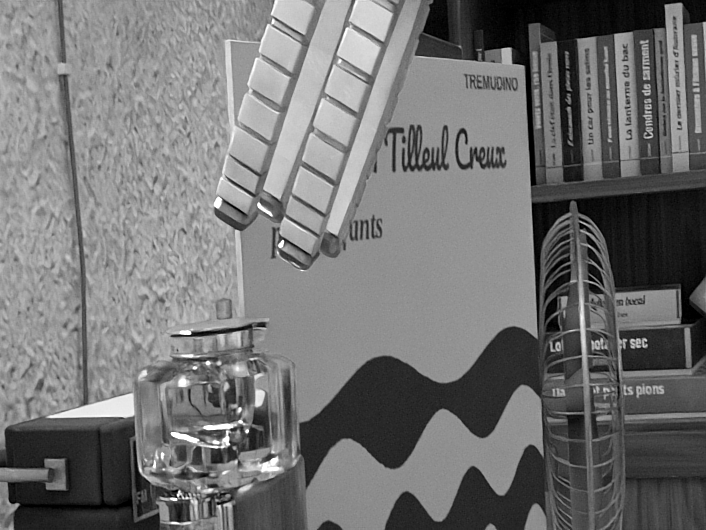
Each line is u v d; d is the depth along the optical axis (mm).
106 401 860
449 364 840
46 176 993
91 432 751
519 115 920
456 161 853
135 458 762
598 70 2029
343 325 754
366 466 767
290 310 716
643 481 1975
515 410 905
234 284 1304
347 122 506
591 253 2293
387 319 788
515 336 907
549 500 1413
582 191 2016
